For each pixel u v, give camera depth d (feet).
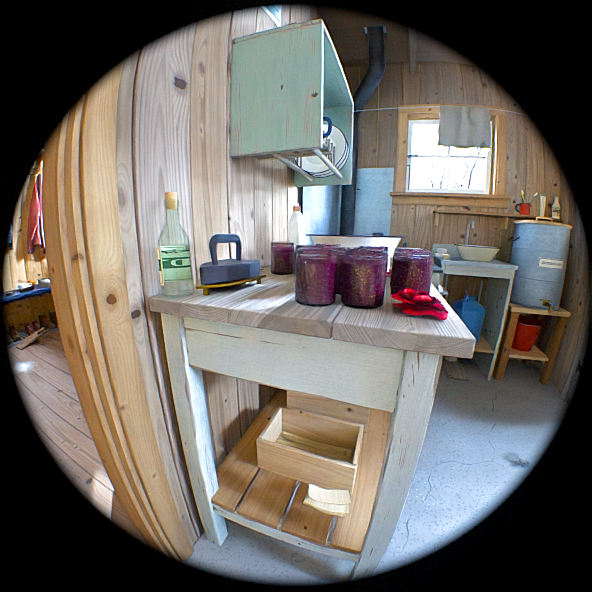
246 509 1.926
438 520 2.374
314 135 1.958
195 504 2.175
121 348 1.395
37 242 6.968
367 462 2.421
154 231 1.596
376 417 3.083
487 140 4.143
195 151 1.849
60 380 4.749
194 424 1.765
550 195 4.891
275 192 3.228
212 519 2.034
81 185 1.098
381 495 1.352
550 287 4.357
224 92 2.047
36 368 5.045
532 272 4.518
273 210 3.227
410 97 5.473
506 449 3.254
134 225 1.459
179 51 1.489
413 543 2.145
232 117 2.147
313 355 1.330
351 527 1.778
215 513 2.069
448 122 4.358
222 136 2.120
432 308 1.199
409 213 6.119
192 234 1.929
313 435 2.677
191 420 1.749
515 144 4.927
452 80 5.036
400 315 1.246
